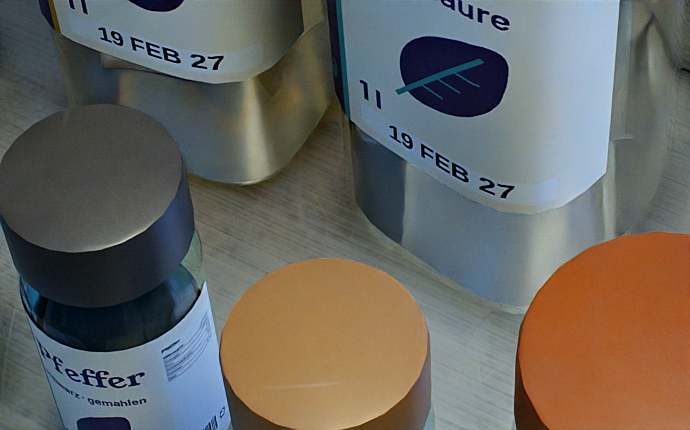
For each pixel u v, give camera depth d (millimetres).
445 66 431
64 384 433
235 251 518
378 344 367
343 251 516
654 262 338
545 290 336
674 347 326
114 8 485
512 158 443
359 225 521
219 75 491
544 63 416
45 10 509
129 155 403
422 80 442
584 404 320
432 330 497
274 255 516
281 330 371
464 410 480
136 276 398
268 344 369
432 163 464
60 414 458
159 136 406
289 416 358
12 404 490
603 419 318
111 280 396
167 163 401
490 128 437
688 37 539
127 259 392
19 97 561
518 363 328
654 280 336
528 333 330
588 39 417
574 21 408
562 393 322
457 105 439
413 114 455
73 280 395
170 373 428
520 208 457
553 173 448
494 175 450
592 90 433
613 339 328
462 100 436
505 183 451
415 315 371
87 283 395
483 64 421
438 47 428
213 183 535
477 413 479
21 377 495
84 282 395
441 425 478
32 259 394
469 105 435
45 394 491
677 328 329
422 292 505
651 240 342
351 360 365
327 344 368
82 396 432
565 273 338
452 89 436
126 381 424
